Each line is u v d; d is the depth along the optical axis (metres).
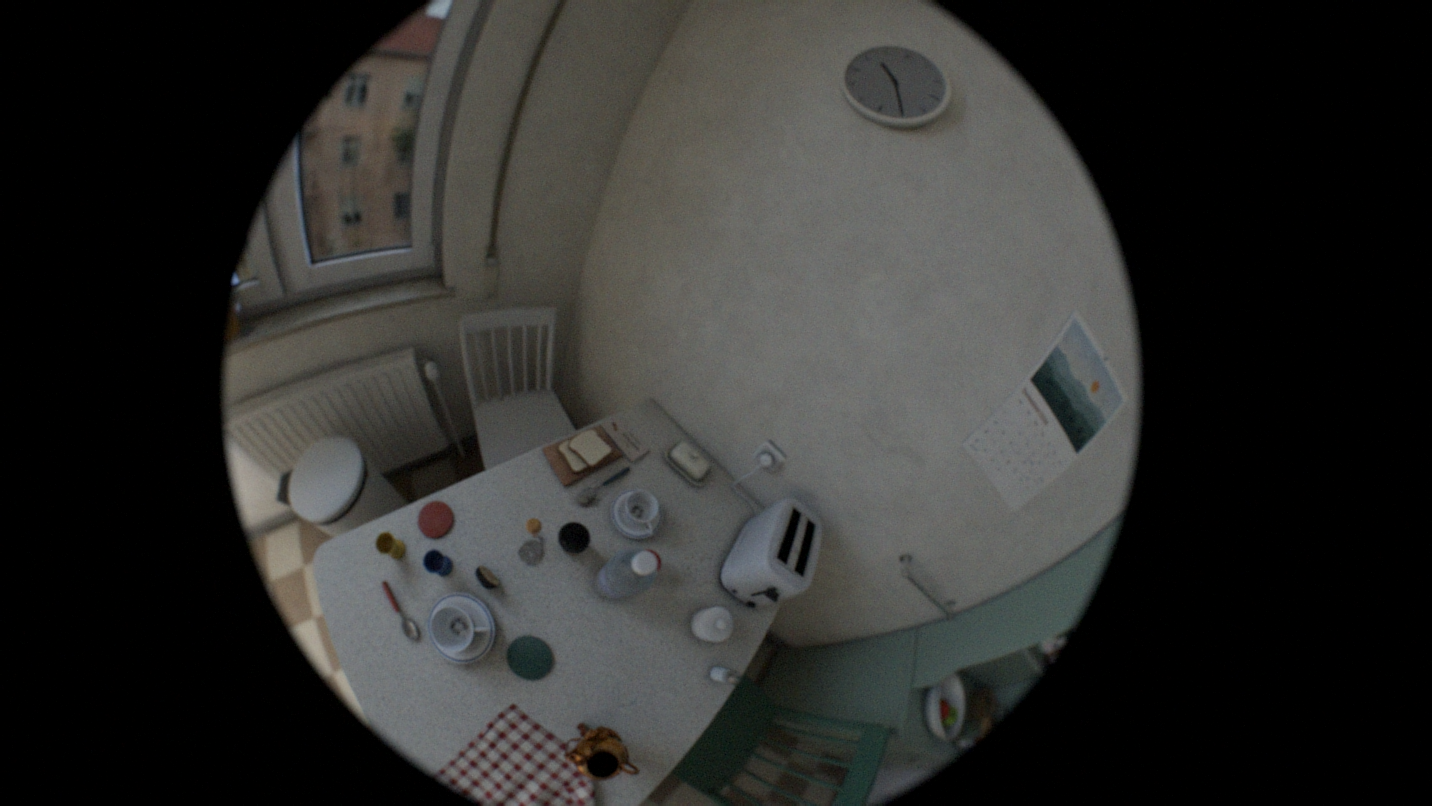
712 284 0.690
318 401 0.327
